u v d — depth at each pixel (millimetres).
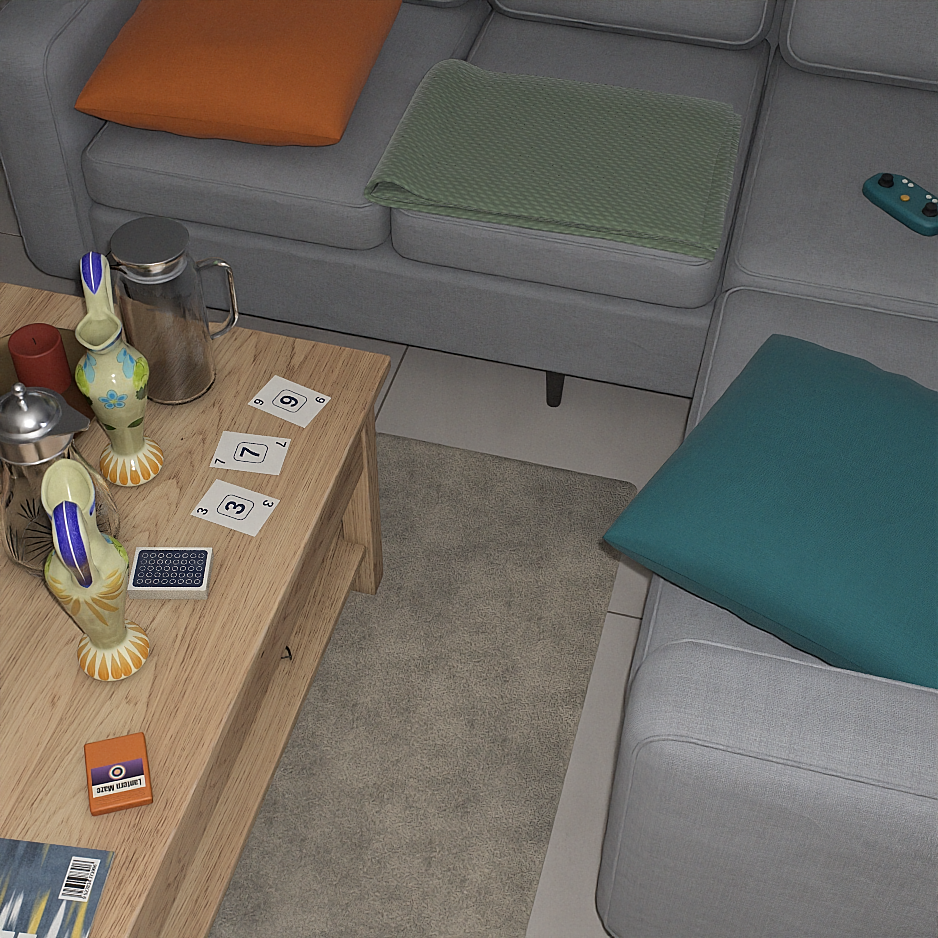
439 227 2137
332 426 1791
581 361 2286
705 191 2134
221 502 1700
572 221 2092
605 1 2397
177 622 1578
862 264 2048
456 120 2252
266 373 1856
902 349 1925
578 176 2152
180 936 1674
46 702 1504
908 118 2308
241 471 1736
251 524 1677
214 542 1658
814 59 2341
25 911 1337
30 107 2190
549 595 2177
